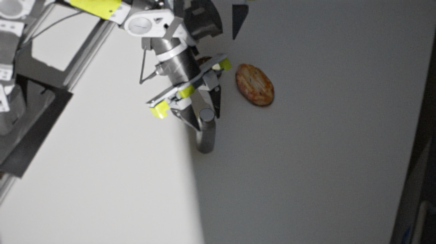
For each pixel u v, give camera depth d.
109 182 1.090
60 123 1.159
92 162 1.112
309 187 1.102
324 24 1.343
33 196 1.065
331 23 1.346
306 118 1.191
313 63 1.274
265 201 1.082
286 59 1.277
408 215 1.463
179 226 1.046
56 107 1.148
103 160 1.116
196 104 1.199
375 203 1.087
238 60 1.270
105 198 1.071
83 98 1.196
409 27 1.353
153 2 0.942
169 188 1.089
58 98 1.160
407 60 1.294
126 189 1.083
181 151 1.135
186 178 1.102
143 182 1.093
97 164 1.110
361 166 1.132
